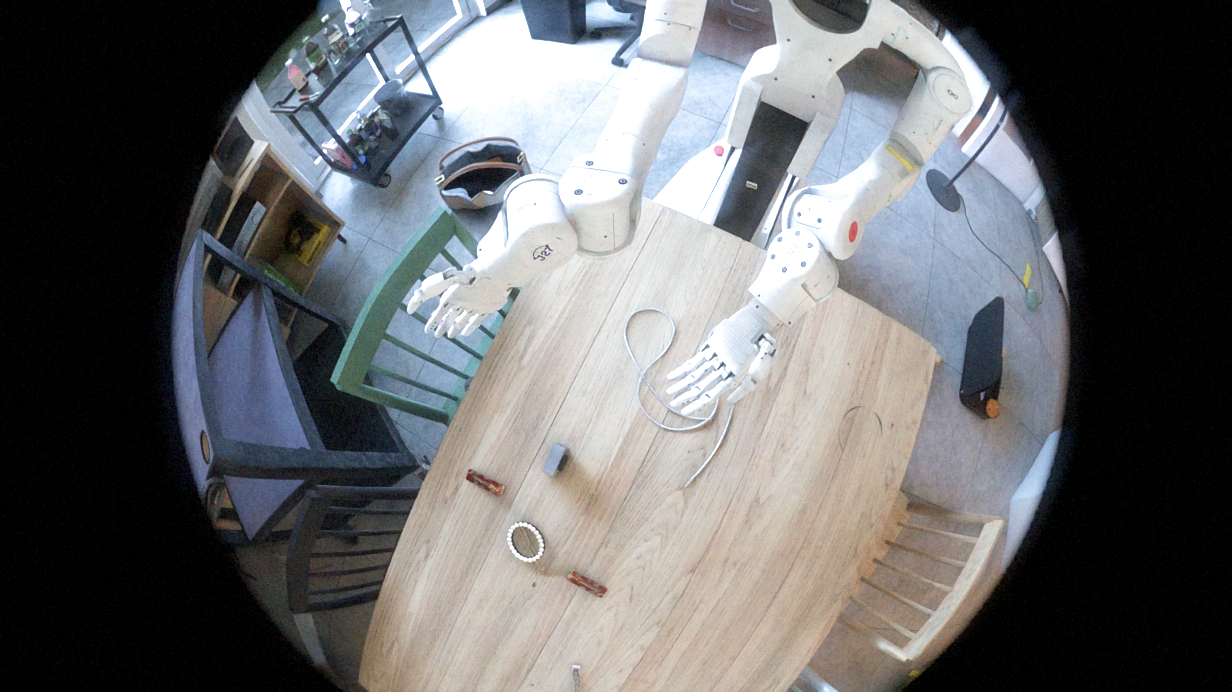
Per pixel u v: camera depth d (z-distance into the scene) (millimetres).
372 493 754
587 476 701
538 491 696
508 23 2043
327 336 1355
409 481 1411
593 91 1838
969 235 1639
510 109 1823
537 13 1745
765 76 622
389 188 1733
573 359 751
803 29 466
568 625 632
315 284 1623
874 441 700
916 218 1655
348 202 1728
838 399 723
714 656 608
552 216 431
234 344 859
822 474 690
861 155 1741
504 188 1538
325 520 1181
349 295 1602
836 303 768
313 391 1303
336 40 1009
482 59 1947
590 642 622
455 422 726
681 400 576
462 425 725
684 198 1245
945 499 1329
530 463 708
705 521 678
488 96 1856
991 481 1321
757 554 659
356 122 1831
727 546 665
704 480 695
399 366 1521
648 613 637
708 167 1274
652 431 718
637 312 770
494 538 675
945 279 1575
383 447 1253
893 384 726
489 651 614
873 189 532
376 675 570
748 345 544
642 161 485
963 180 1734
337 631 1208
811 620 616
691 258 794
